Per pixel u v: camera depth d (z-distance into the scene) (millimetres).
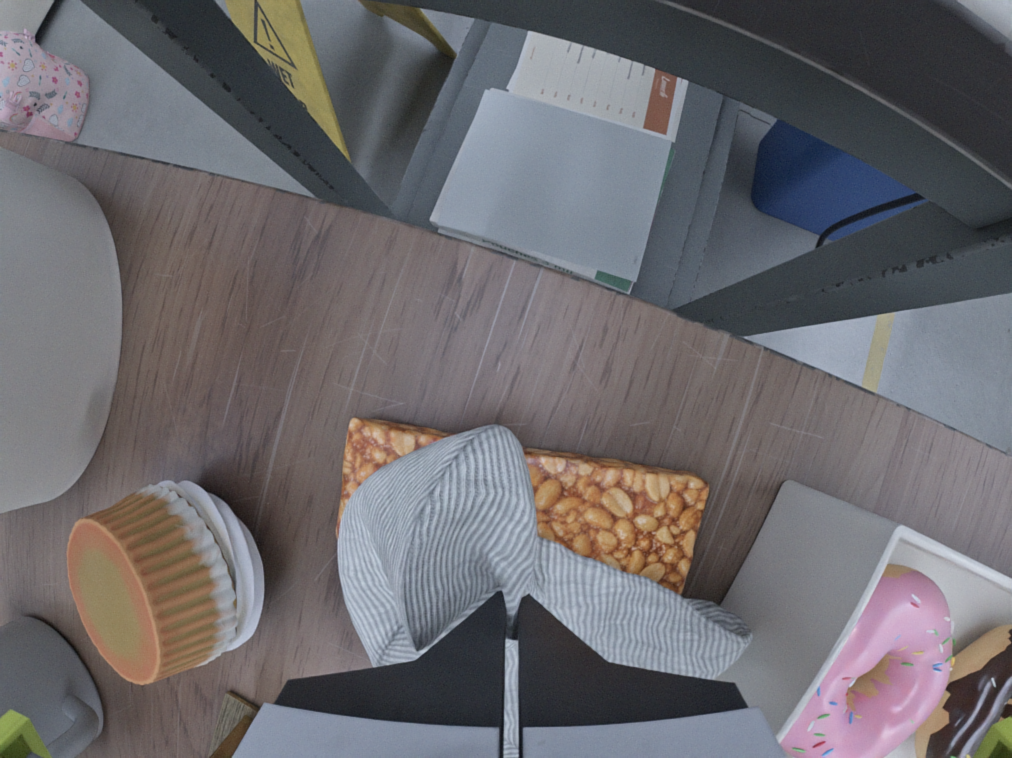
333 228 156
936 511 151
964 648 148
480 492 93
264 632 156
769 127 886
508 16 150
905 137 128
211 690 157
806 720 117
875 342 880
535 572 136
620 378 154
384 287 156
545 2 137
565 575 136
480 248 155
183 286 157
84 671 154
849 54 57
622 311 154
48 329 121
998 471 151
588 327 154
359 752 51
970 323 875
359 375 156
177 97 912
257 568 134
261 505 156
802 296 304
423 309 155
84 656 158
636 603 136
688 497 139
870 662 114
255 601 131
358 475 141
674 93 689
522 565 102
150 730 157
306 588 156
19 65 672
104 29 919
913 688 118
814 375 153
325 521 156
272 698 156
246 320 156
